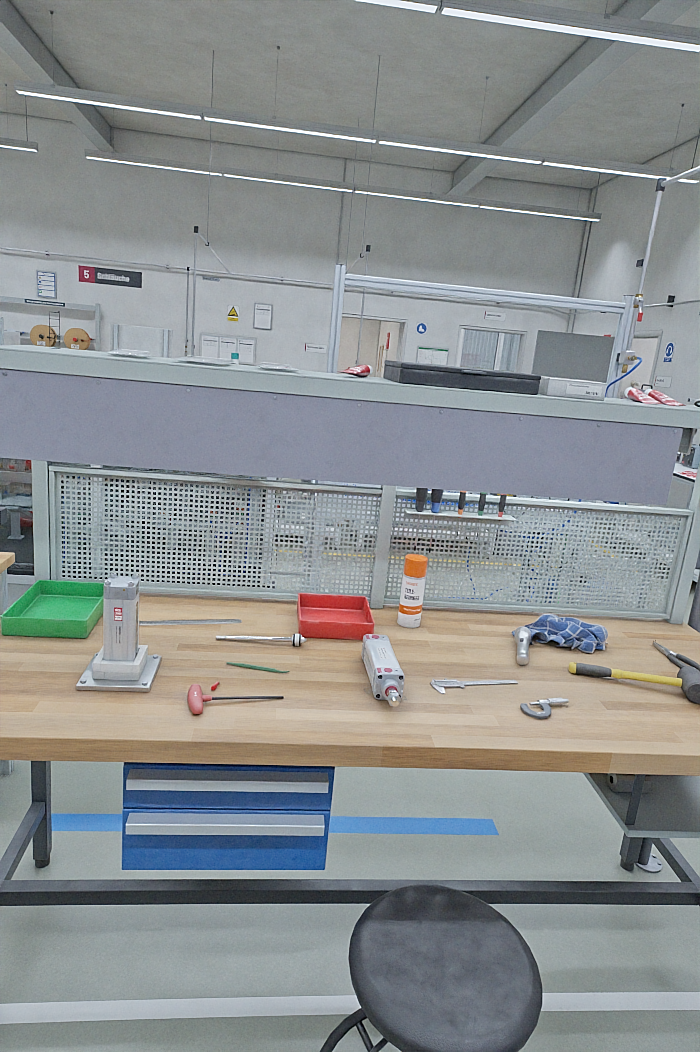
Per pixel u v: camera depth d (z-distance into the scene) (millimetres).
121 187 8537
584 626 1903
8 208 8481
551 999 1821
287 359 9273
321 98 6682
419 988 1137
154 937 1891
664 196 7307
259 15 5115
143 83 6763
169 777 1351
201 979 1782
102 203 8564
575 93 5233
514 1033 1085
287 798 1419
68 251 8669
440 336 9389
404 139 5856
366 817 2446
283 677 1546
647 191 7661
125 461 1574
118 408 1542
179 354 9122
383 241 8996
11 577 2841
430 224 8997
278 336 9183
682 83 5614
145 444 1568
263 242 8858
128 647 1444
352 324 13285
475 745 1347
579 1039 1723
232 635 1738
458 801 2583
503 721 1447
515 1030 1088
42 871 2080
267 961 1850
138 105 5599
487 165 7346
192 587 1955
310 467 1619
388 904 1298
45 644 1598
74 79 6854
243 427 1579
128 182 8530
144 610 1841
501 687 1597
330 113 7084
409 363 1612
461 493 1909
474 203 7917
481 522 1971
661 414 1664
